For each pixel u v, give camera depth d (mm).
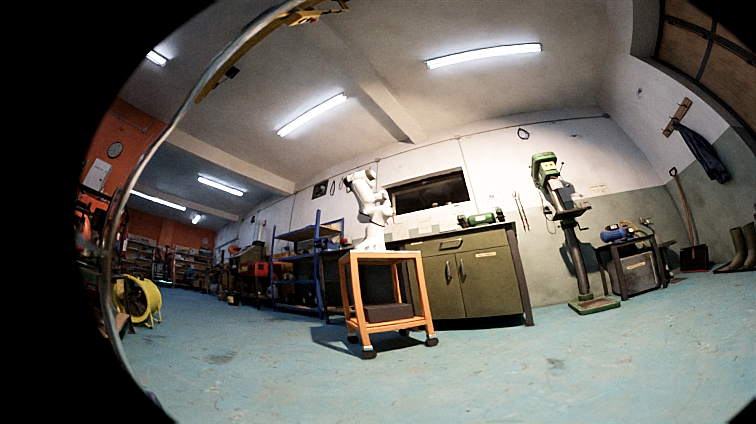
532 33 1024
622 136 1910
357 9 567
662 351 322
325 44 851
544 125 2278
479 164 2348
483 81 1837
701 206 1091
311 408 246
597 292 1562
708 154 730
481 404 339
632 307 912
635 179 1738
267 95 1337
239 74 816
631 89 1262
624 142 1883
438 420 267
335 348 870
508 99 2168
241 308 1847
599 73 1482
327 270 2519
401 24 890
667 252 1417
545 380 420
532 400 318
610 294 1463
